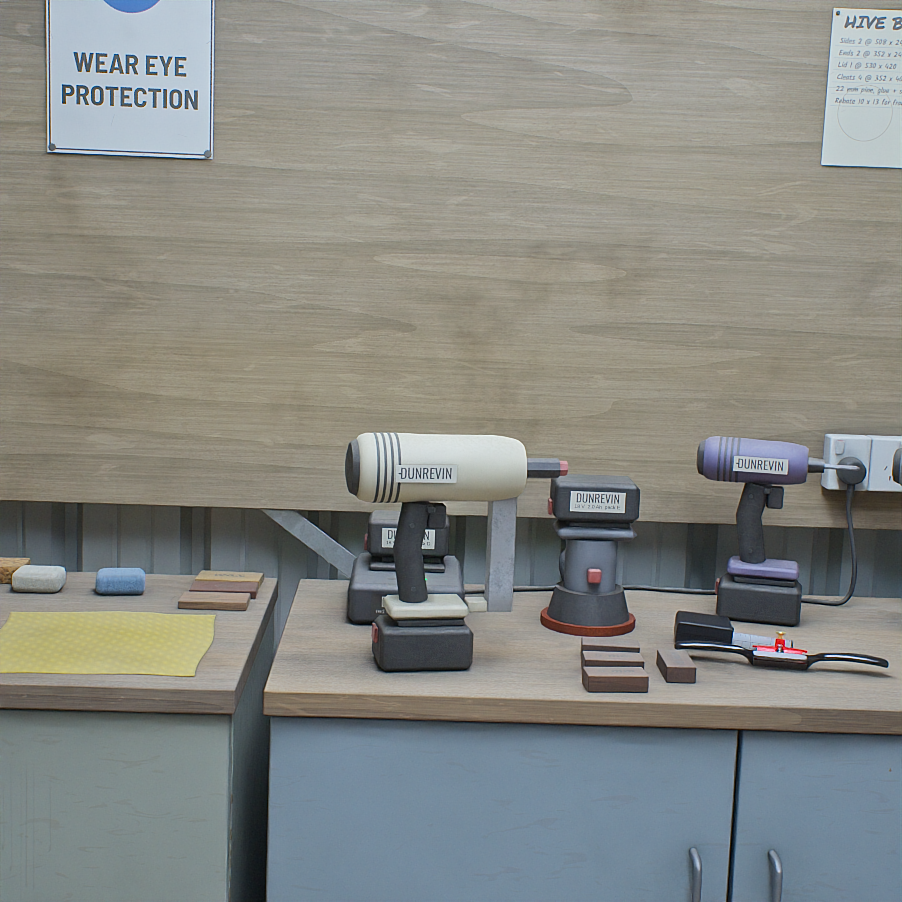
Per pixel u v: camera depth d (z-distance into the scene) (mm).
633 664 1720
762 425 2113
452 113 2036
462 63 2026
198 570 2237
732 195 2062
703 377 2100
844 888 1691
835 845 1683
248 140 2035
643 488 2123
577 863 1679
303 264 2063
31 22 2005
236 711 1687
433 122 2037
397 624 1703
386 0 2011
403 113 2035
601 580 1905
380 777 1658
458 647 1709
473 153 2045
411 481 1664
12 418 2086
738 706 1640
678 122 2045
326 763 1654
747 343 2094
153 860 1666
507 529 1726
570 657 1792
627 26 2024
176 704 1624
